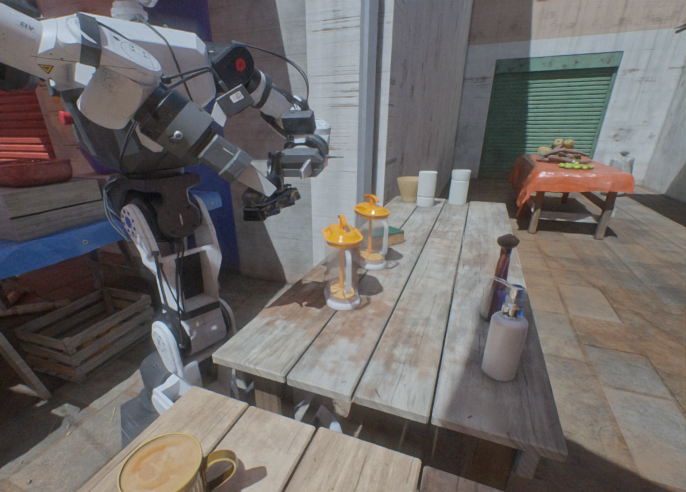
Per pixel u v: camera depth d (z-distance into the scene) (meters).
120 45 0.444
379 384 0.546
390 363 0.593
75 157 2.881
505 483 0.548
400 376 0.562
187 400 0.557
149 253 0.784
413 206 1.683
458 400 0.513
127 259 2.643
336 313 0.749
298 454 0.463
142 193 0.839
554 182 3.234
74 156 2.881
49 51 0.395
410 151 2.587
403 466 0.445
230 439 0.486
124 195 0.828
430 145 3.575
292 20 1.831
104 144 0.694
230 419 0.520
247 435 0.492
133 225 0.783
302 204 2.229
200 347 0.917
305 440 0.483
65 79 0.629
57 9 2.382
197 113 0.507
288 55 1.907
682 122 5.095
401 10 1.776
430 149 3.621
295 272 2.459
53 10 2.398
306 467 0.446
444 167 5.507
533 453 0.448
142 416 1.197
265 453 0.465
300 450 0.469
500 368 0.539
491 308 0.700
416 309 0.761
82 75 0.600
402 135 2.244
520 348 0.525
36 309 2.140
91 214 1.530
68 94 0.677
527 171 3.829
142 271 2.209
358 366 0.586
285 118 0.745
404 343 0.645
